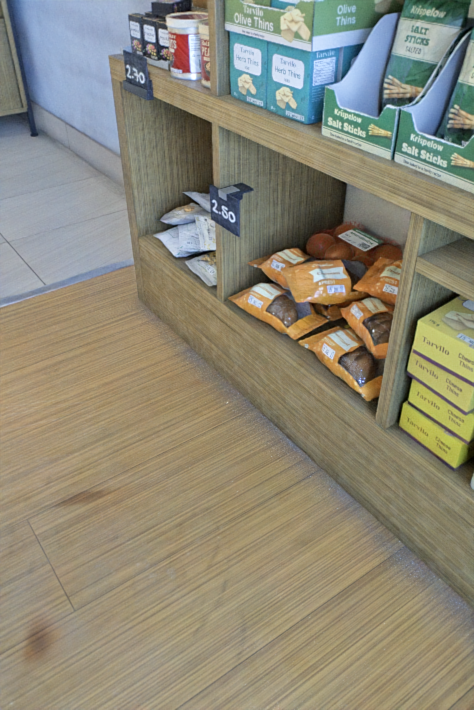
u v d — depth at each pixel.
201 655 0.808
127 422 1.162
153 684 0.779
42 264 1.655
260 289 1.102
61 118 2.363
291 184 1.112
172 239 1.330
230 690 0.773
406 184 0.688
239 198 1.056
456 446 0.799
